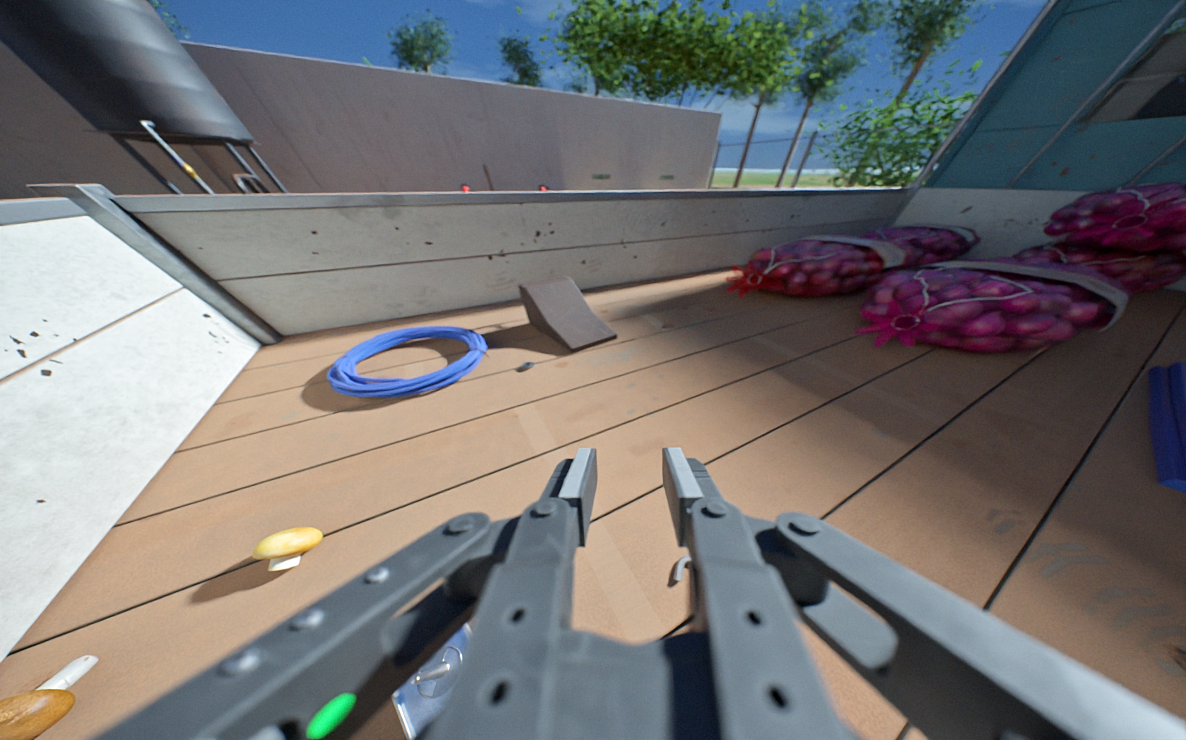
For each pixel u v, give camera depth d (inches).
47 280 14.97
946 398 21.45
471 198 27.83
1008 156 53.36
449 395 21.37
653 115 179.63
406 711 6.53
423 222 27.55
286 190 132.78
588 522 3.52
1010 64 47.54
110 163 108.40
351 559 12.17
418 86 129.13
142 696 8.93
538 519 2.69
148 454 15.47
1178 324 32.97
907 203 63.69
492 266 33.38
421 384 20.69
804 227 54.87
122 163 109.51
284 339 28.53
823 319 33.50
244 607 10.79
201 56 102.11
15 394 12.25
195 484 15.07
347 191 141.97
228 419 19.11
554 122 159.88
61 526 11.76
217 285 24.16
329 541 12.76
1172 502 14.58
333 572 11.76
